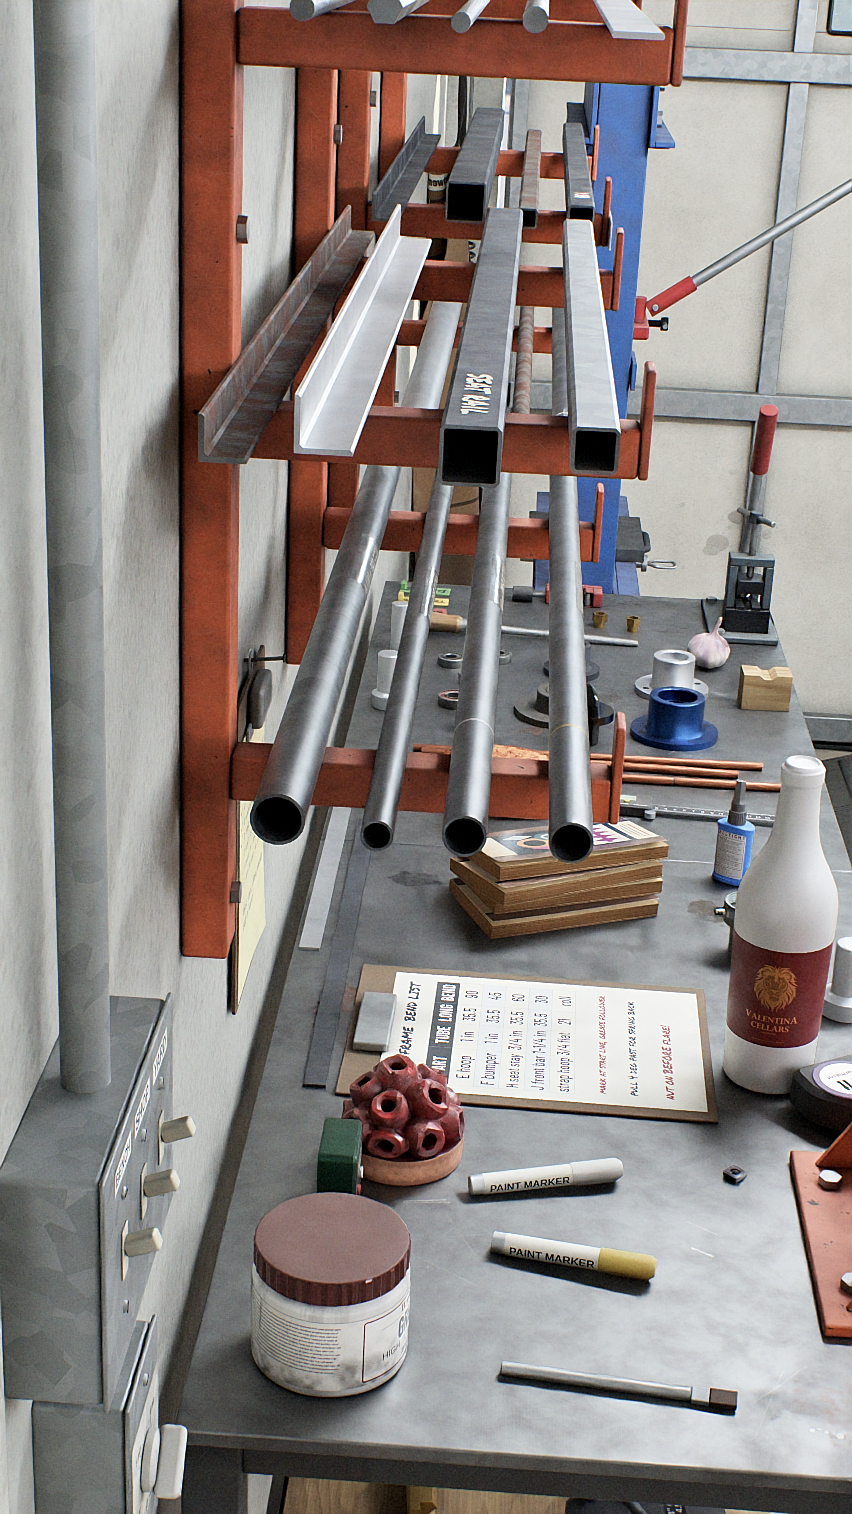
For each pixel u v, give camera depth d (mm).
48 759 918
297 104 1689
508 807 1295
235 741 1316
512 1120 1663
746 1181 1597
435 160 2613
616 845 1977
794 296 4543
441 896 2037
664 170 4459
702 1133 1658
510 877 1938
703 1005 1848
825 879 1659
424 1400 1345
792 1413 1349
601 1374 1377
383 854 2122
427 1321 1421
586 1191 1575
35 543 867
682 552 4772
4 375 798
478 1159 1609
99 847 887
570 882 1953
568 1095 1696
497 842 2002
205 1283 1581
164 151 1111
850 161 4431
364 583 1559
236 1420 1319
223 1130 1635
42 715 900
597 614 2828
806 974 1671
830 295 4538
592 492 3151
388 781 1220
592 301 1454
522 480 4730
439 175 3848
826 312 4552
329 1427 1317
